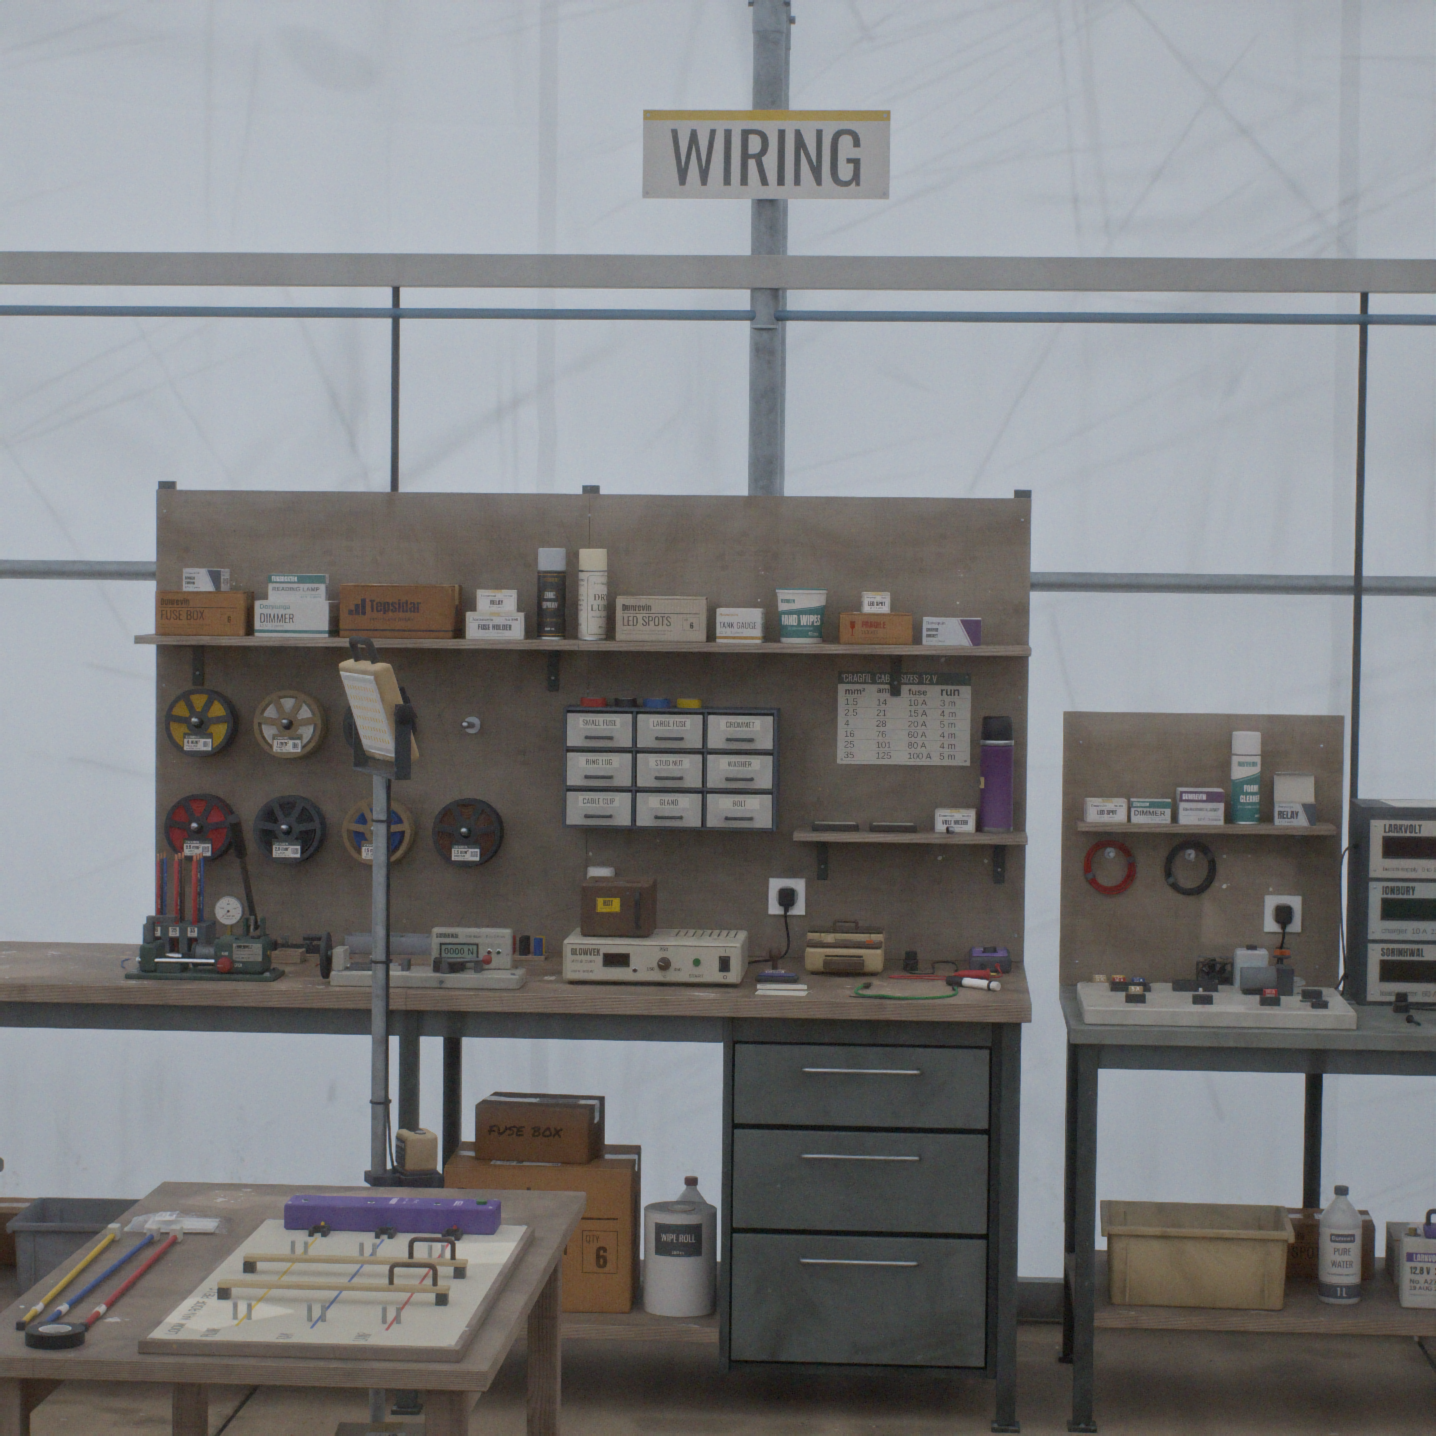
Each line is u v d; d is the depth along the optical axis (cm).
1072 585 786.1
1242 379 793.4
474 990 706.1
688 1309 715.7
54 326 812.7
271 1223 512.4
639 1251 745.1
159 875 756.7
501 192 803.3
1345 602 794.9
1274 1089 801.1
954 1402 726.3
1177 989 727.9
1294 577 783.0
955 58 794.2
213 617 755.9
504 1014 706.2
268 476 810.8
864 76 795.8
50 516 815.2
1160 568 796.9
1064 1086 804.6
